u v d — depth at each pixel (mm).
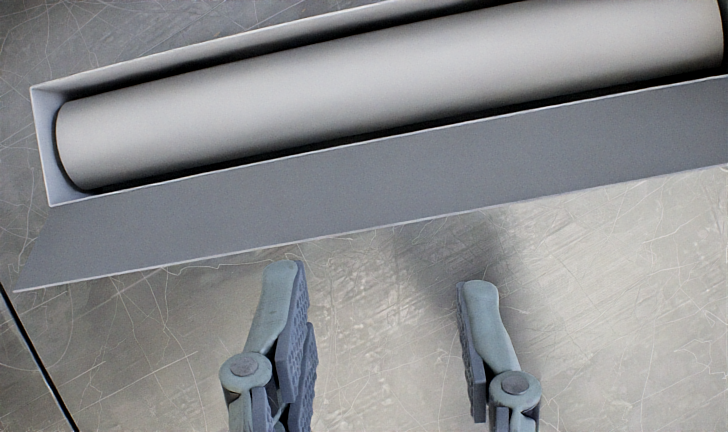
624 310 448
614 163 345
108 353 495
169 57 426
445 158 377
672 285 443
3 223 502
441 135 392
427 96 410
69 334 499
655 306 445
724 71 413
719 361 441
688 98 368
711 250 439
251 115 420
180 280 486
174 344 488
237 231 372
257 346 254
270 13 470
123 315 492
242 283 480
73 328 498
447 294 462
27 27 494
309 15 466
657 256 443
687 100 367
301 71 416
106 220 406
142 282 489
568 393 454
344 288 471
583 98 444
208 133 426
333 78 412
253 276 479
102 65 487
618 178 337
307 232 360
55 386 503
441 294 463
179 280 486
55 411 503
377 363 470
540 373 456
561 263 452
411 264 464
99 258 382
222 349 484
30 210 499
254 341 256
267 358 255
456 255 460
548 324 454
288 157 408
